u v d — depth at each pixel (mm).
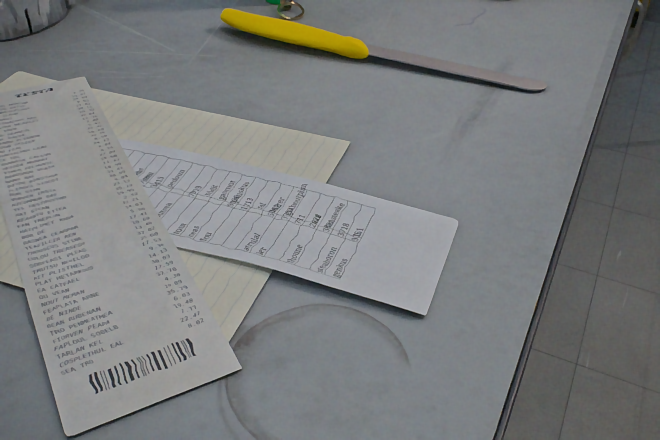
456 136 359
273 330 251
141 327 248
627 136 2114
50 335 245
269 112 375
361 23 473
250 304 258
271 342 246
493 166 338
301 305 261
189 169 325
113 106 374
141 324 249
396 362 240
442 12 491
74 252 278
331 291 267
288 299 263
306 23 471
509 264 281
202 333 246
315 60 426
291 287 268
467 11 494
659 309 1534
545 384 1365
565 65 427
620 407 1325
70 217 295
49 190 310
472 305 262
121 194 309
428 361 241
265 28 435
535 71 420
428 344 247
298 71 414
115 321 250
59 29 456
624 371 1394
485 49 444
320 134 358
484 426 220
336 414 223
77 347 240
